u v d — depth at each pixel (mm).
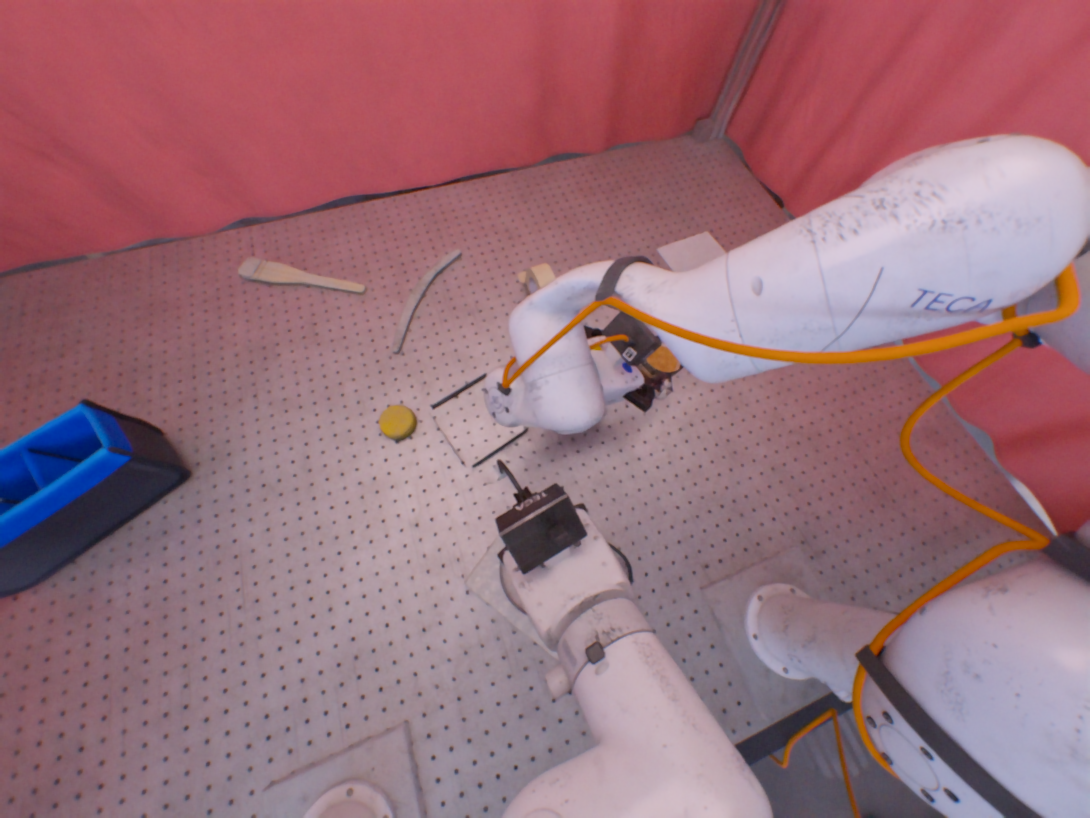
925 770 236
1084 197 128
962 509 607
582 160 897
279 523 553
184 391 626
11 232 655
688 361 231
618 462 612
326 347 670
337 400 632
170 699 468
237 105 611
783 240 187
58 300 683
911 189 152
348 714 470
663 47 757
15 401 607
